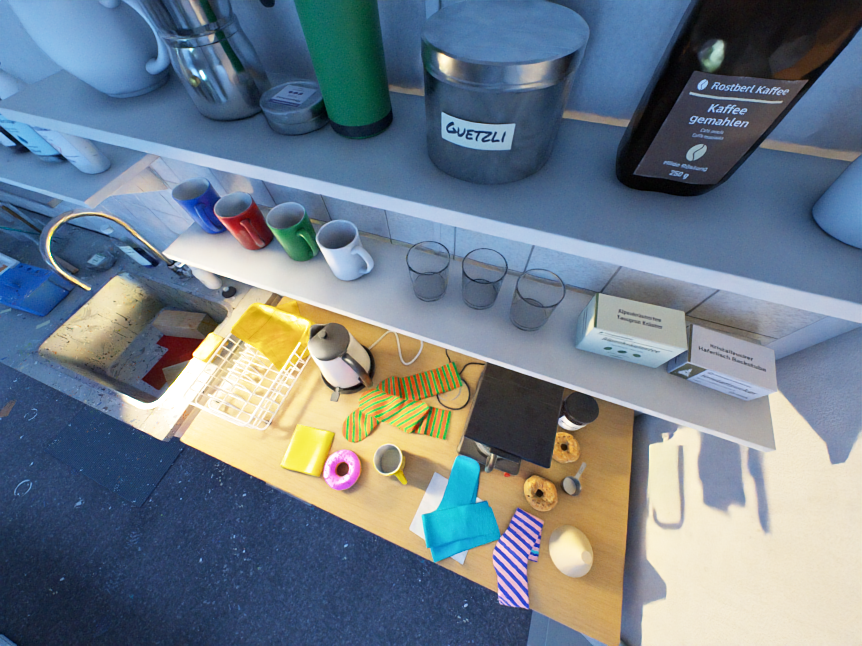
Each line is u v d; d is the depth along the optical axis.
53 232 0.860
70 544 1.587
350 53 0.287
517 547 0.775
